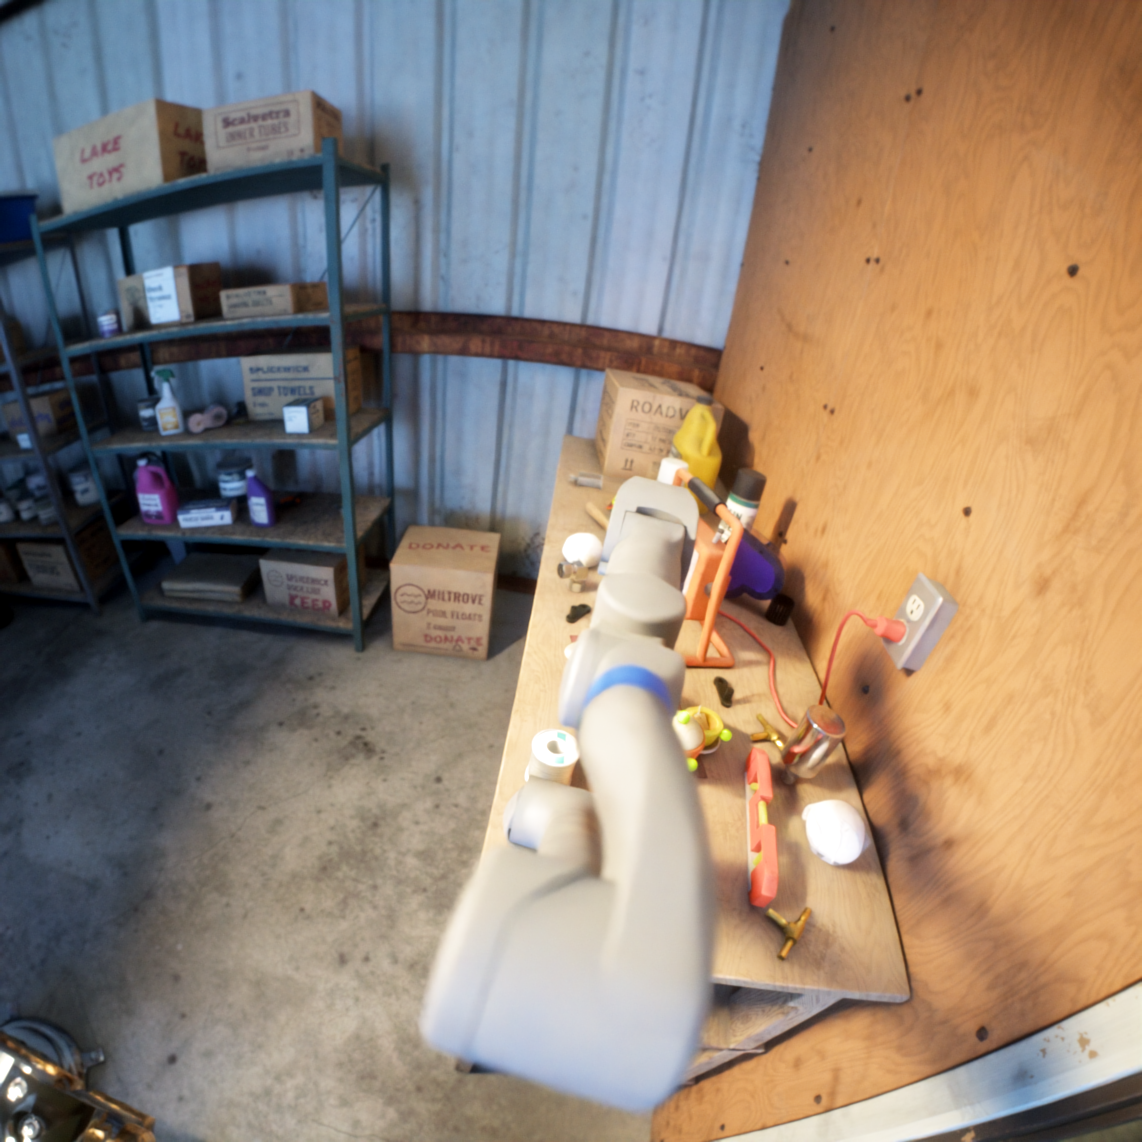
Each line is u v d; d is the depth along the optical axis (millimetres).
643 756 167
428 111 1272
